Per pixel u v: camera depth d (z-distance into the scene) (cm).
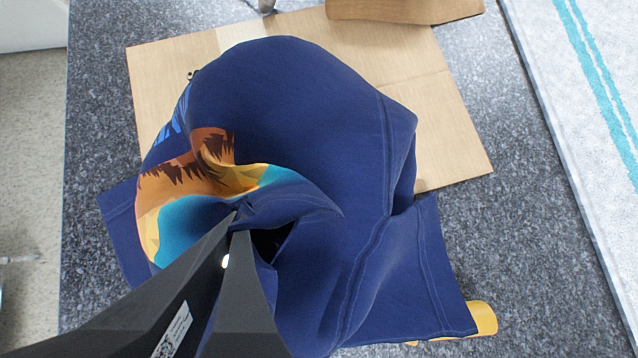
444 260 18.9
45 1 105.4
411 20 22.4
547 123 22.7
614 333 19.2
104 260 19.6
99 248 19.8
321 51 18.5
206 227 12.5
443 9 24.6
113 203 19.9
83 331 5.5
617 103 22.9
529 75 23.7
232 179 15.9
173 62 22.9
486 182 21.5
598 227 20.5
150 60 22.9
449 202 21.1
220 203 11.8
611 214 20.7
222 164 15.1
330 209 12.1
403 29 24.1
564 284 19.9
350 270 15.6
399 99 22.5
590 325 19.3
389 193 16.7
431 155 21.5
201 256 8.2
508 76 23.7
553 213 21.1
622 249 20.1
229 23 24.3
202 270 8.0
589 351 18.9
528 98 23.3
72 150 21.4
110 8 24.4
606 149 21.9
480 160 21.5
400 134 17.5
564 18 24.7
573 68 23.6
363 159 16.8
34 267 108.6
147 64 22.8
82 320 18.7
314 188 13.2
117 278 19.3
